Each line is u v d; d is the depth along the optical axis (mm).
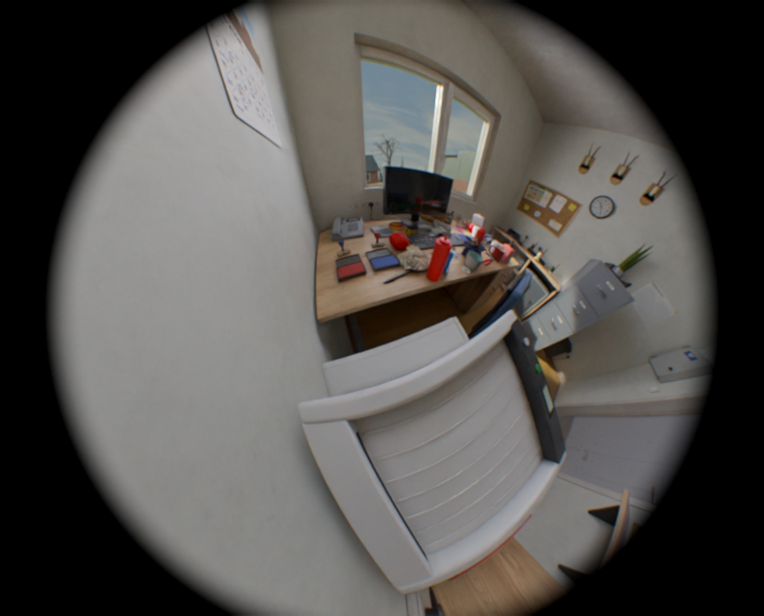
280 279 219
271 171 113
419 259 447
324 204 653
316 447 73
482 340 136
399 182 470
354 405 104
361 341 1059
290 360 186
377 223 765
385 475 70
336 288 439
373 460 84
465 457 72
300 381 188
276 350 155
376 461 83
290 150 162
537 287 802
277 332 173
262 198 117
